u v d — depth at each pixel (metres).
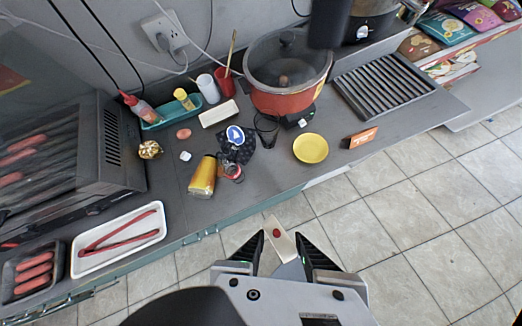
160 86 0.646
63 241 0.559
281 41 0.428
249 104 0.674
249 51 0.513
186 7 0.501
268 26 0.639
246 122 0.642
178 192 0.569
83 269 0.513
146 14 0.482
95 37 0.483
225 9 0.542
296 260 1.157
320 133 0.581
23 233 0.447
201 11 0.522
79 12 0.432
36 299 0.502
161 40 0.500
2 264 0.557
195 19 0.533
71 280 0.509
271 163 0.563
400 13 0.728
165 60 0.601
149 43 0.541
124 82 0.614
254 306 0.085
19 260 0.546
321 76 0.438
